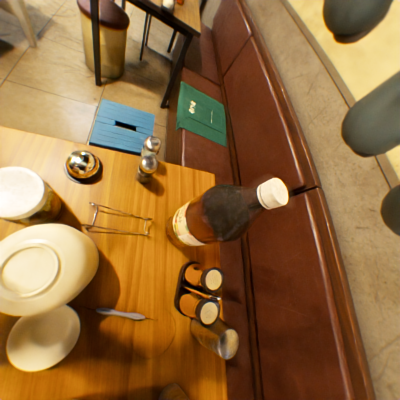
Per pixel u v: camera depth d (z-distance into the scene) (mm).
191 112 990
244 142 895
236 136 969
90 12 860
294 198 588
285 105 703
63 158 330
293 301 529
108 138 644
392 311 361
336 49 559
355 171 481
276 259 621
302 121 673
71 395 220
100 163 366
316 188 548
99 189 351
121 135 679
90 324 265
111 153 391
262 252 690
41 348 219
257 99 830
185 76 1097
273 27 876
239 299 739
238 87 1004
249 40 945
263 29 957
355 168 482
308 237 521
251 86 885
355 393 359
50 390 211
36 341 219
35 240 172
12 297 147
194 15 947
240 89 981
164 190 434
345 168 509
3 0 791
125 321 294
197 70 1205
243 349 663
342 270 456
